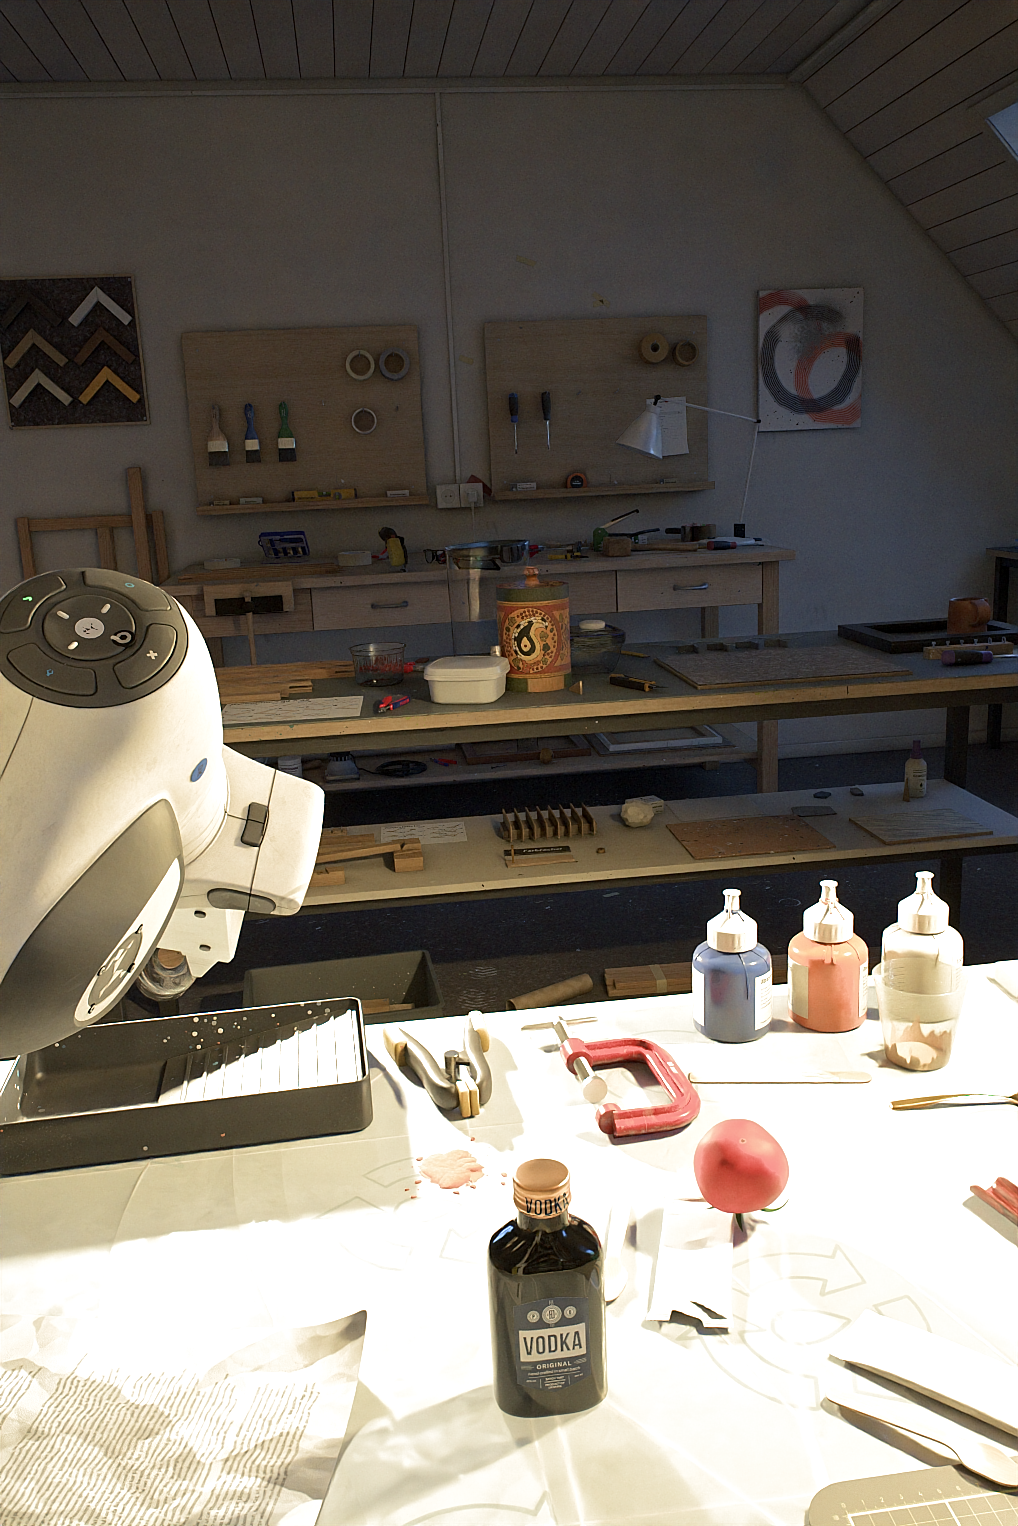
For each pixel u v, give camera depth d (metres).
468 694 2.241
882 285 4.577
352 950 3.222
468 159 4.292
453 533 4.586
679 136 4.364
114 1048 1.087
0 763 0.427
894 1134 0.937
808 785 4.563
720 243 4.467
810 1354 0.715
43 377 4.244
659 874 2.487
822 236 4.508
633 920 3.337
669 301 4.492
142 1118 0.939
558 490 4.479
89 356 4.258
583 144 4.329
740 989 1.075
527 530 4.619
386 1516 0.619
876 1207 0.850
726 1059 1.063
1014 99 3.535
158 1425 0.684
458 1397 0.696
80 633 0.441
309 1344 0.738
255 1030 1.105
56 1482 0.648
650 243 4.436
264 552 4.428
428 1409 0.688
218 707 0.499
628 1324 0.747
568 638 2.358
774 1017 1.137
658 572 3.940
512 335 4.418
